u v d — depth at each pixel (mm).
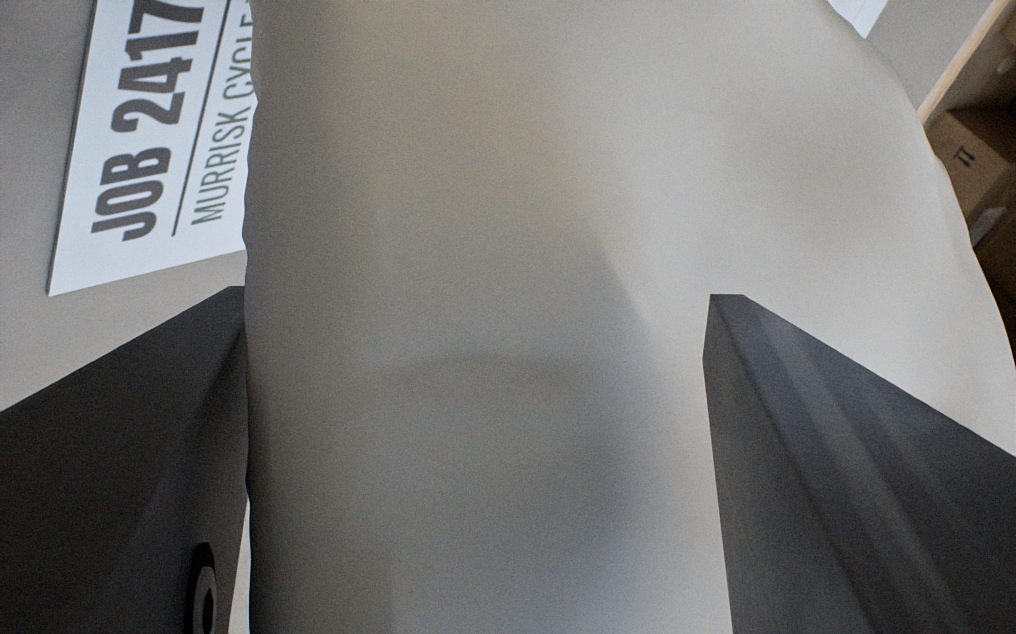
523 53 108
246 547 334
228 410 90
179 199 228
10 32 185
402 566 82
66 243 219
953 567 64
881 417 81
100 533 66
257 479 85
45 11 186
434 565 83
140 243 230
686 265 115
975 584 63
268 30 99
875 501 71
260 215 92
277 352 87
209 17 204
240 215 241
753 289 121
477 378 91
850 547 66
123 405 81
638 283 109
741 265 121
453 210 96
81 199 214
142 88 206
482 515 87
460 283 93
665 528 98
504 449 90
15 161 202
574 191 106
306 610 79
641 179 113
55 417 79
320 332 87
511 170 101
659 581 95
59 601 60
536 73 108
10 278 218
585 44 113
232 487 92
